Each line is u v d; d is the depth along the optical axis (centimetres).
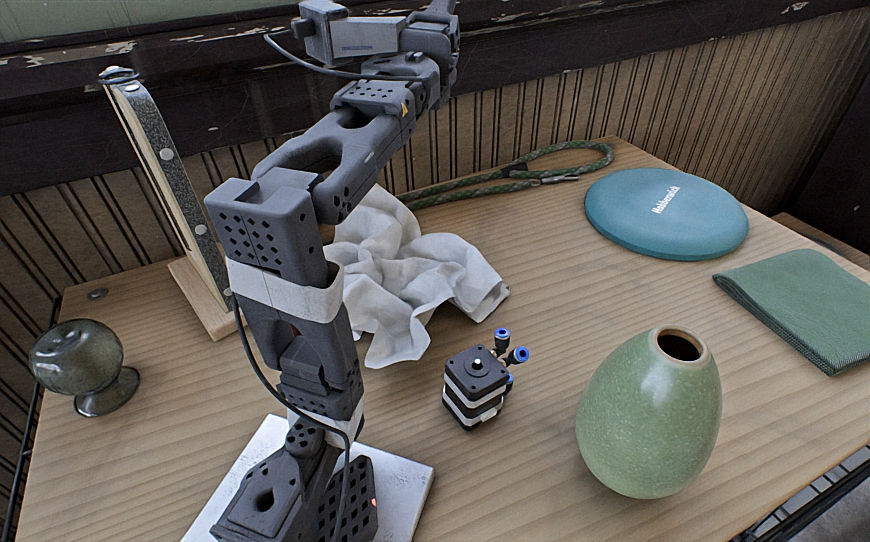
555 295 53.6
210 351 49.1
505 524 35.1
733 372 44.7
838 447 38.7
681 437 28.8
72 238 60.0
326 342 26.7
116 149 54.7
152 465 39.7
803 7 92.8
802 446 38.9
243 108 58.1
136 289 57.0
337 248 53.1
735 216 60.2
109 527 36.0
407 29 38.0
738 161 119.1
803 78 110.3
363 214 55.2
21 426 72.8
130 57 46.8
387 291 48.2
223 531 27.7
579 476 37.7
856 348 44.9
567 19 69.9
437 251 53.5
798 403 42.0
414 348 46.8
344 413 31.7
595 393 32.7
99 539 35.4
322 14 36.1
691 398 27.9
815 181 124.6
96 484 38.6
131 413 43.7
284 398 29.8
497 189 69.8
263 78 56.6
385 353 46.1
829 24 102.6
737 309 50.9
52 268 61.1
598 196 65.2
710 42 89.9
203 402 44.3
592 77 82.1
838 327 47.1
